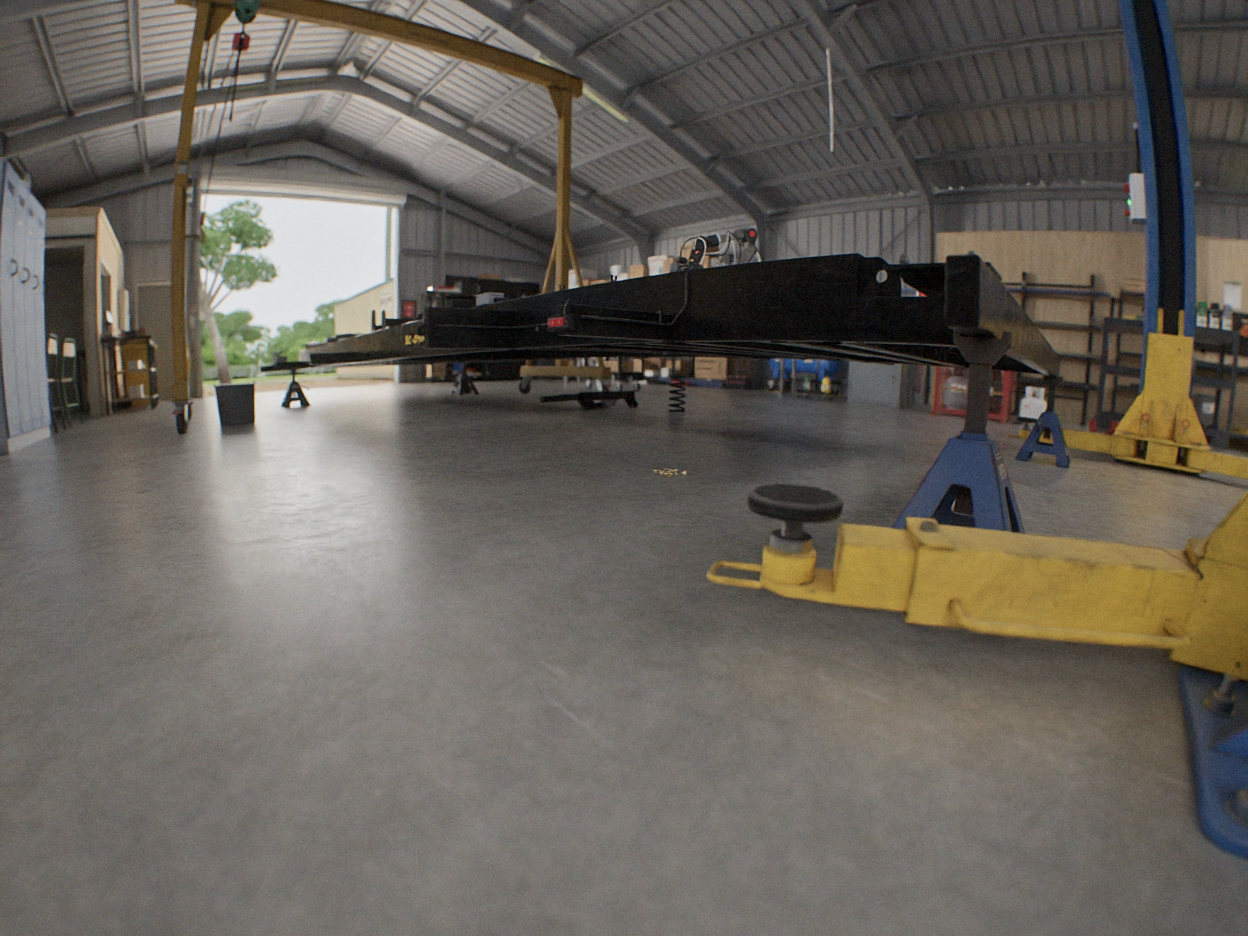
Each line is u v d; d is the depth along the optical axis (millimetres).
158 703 443
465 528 1088
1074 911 232
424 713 491
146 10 3080
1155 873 234
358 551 933
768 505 617
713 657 611
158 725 410
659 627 686
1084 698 460
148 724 408
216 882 267
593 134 7397
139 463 1815
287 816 340
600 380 5061
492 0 4760
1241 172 3252
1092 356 4958
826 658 599
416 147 8457
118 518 1064
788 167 7131
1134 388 4580
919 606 569
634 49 5335
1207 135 3165
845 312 1136
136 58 3713
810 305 1198
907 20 3816
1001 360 2006
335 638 621
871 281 1093
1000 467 762
